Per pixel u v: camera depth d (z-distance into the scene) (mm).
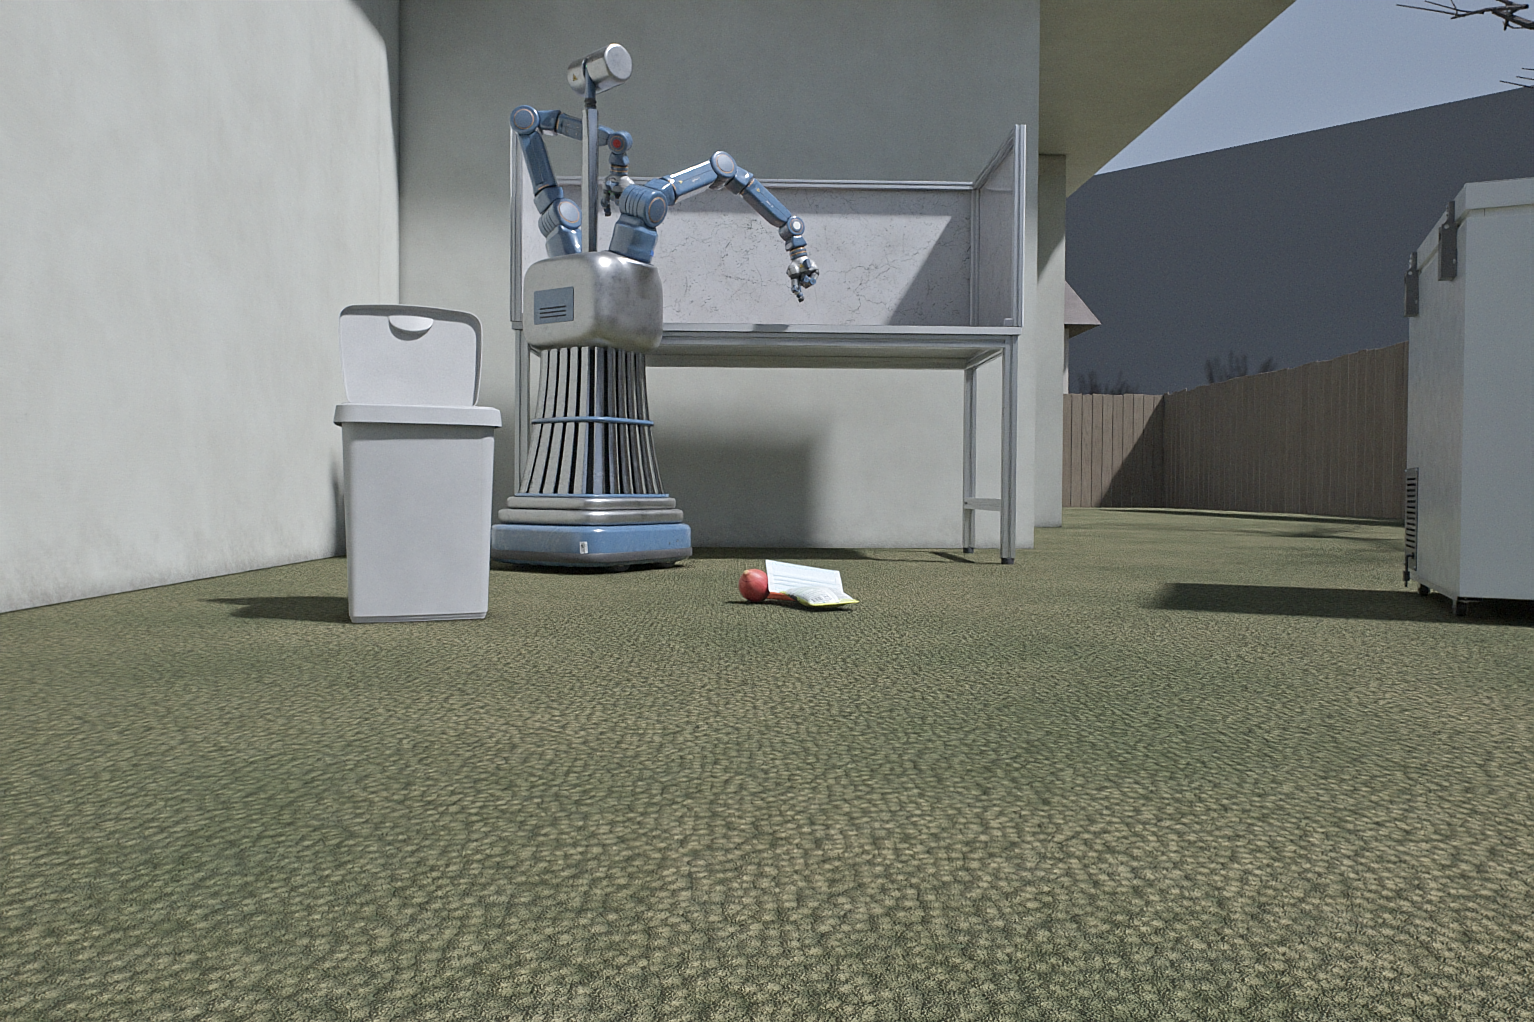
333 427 3798
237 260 3048
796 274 3568
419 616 1988
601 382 3226
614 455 3235
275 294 3304
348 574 1954
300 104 3486
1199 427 13916
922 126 4616
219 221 2939
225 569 2988
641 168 4572
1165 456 14988
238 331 3057
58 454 2240
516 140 3607
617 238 3273
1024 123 4634
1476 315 2070
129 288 2500
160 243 2635
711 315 4334
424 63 4528
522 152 3470
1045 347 7478
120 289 2463
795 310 4342
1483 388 2067
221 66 2944
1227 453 13127
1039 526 7499
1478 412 2071
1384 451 9986
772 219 3561
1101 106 6521
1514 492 2049
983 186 4258
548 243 3436
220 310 2948
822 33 4592
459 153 4540
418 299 4544
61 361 2247
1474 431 2074
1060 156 7459
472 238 4549
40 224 2176
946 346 3657
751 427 4610
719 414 4603
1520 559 2047
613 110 4563
